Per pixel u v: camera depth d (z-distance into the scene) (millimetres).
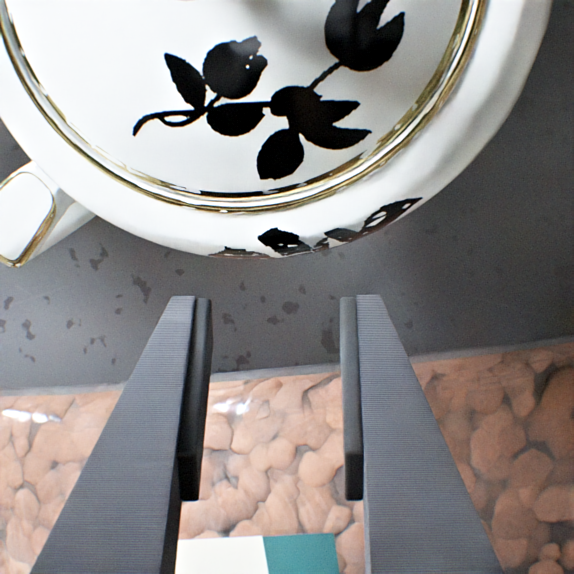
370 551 149
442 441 166
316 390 331
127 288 369
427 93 258
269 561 325
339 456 325
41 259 375
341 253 353
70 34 269
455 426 321
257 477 329
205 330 188
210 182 270
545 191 337
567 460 320
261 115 261
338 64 256
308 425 327
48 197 285
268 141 263
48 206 285
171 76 263
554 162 335
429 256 347
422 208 346
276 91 259
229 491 331
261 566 325
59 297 375
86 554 149
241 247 273
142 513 155
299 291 357
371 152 262
